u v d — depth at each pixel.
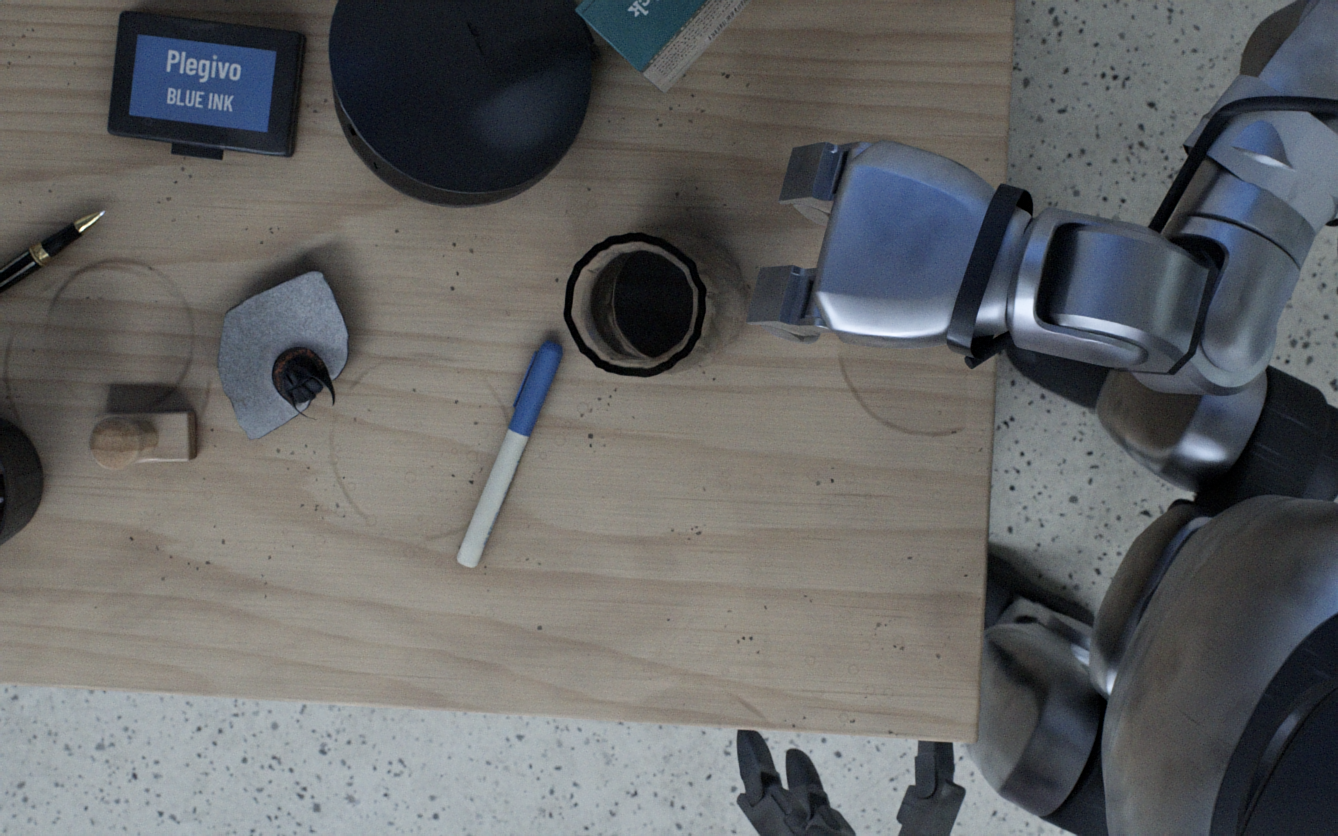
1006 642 1.490
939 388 1.204
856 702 1.219
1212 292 0.902
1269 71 0.918
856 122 1.199
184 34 1.214
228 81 1.213
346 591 1.243
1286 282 0.913
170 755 2.153
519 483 1.229
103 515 1.254
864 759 2.087
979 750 1.432
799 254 1.206
